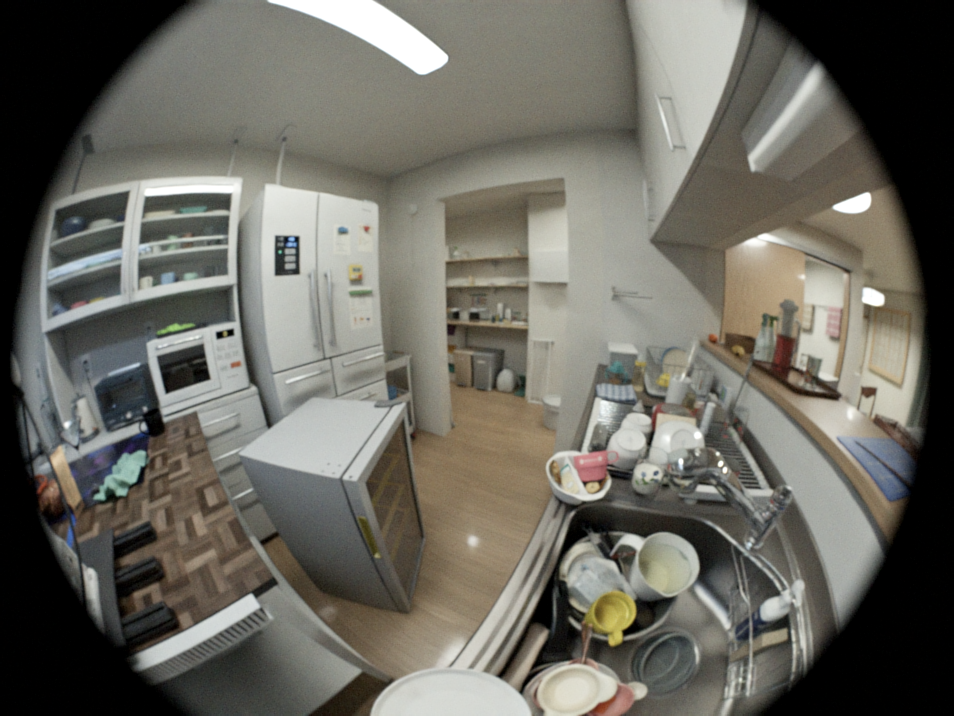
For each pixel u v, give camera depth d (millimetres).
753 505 247
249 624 143
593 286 1448
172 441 453
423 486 1687
